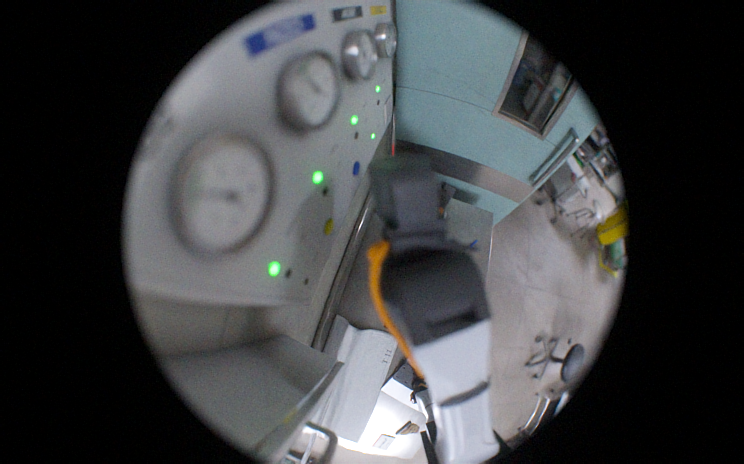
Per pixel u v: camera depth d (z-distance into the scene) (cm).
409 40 30.1
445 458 7.2
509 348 112.4
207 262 7.3
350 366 47.4
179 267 5.4
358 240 59.7
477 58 28.0
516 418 79.4
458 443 7.5
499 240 146.6
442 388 9.9
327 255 25.7
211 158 5.4
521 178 59.9
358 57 12.6
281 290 16.0
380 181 14.6
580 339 94.8
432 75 39.1
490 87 34.5
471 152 61.7
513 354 109.6
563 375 56.7
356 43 10.3
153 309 5.7
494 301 129.1
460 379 9.8
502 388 98.7
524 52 217.6
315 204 18.4
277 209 12.7
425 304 11.9
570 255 132.5
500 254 142.2
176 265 5.2
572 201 155.6
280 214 13.3
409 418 41.6
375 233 65.3
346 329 52.0
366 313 56.2
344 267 52.8
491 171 65.4
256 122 7.8
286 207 13.8
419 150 72.0
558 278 126.7
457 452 7.0
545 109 145.2
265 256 12.7
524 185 62.0
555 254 135.7
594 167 69.4
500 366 107.7
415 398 34.5
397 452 35.0
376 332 53.5
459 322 13.7
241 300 10.6
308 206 17.1
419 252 16.2
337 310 57.0
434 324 12.2
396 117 59.8
